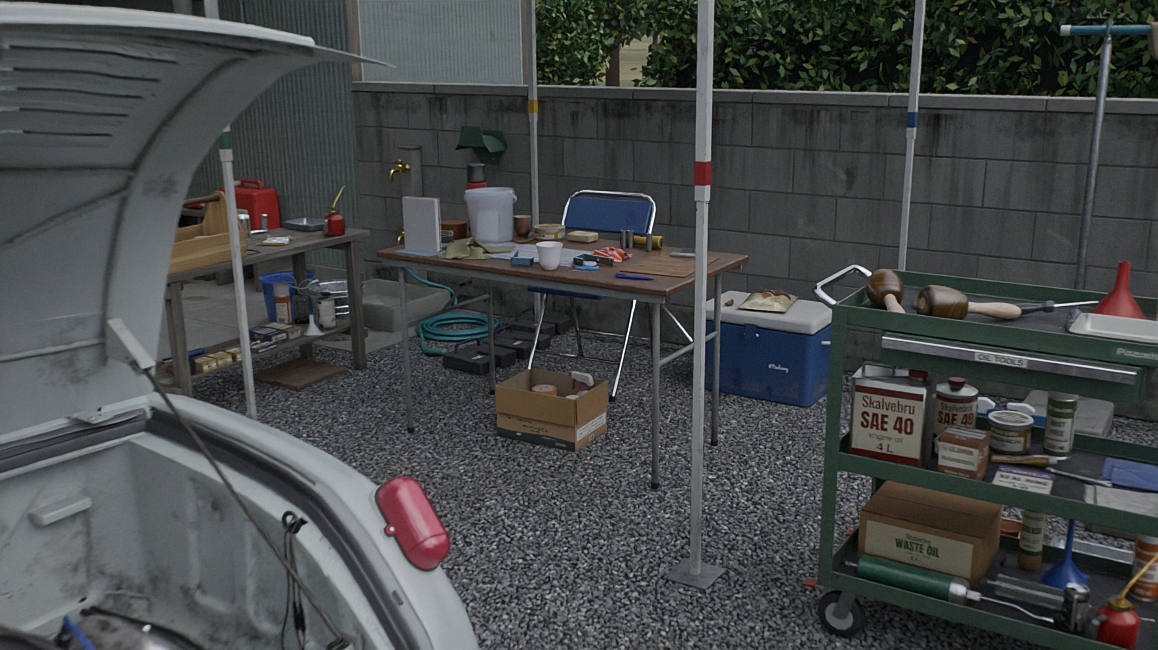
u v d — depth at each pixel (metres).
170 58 1.286
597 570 3.015
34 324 1.552
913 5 7.208
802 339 4.192
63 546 1.720
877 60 6.874
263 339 4.503
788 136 4.600
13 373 1.557
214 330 5.462
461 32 6.621
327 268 6.329
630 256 3.721
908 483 2.425
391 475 3.674
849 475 3.622
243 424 1.701
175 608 1.753
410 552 1.566
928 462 2.539
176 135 1.487
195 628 1.725
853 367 4.687
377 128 5.863
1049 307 2.417
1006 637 2.658
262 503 1.573
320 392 4.524
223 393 4.513
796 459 3.767
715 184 4.840
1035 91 6.515
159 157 1.515
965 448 2.387
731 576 2.965
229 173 3.629
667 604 2.823
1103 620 2.288
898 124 4.335
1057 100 3.991
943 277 2.689
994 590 2.568
